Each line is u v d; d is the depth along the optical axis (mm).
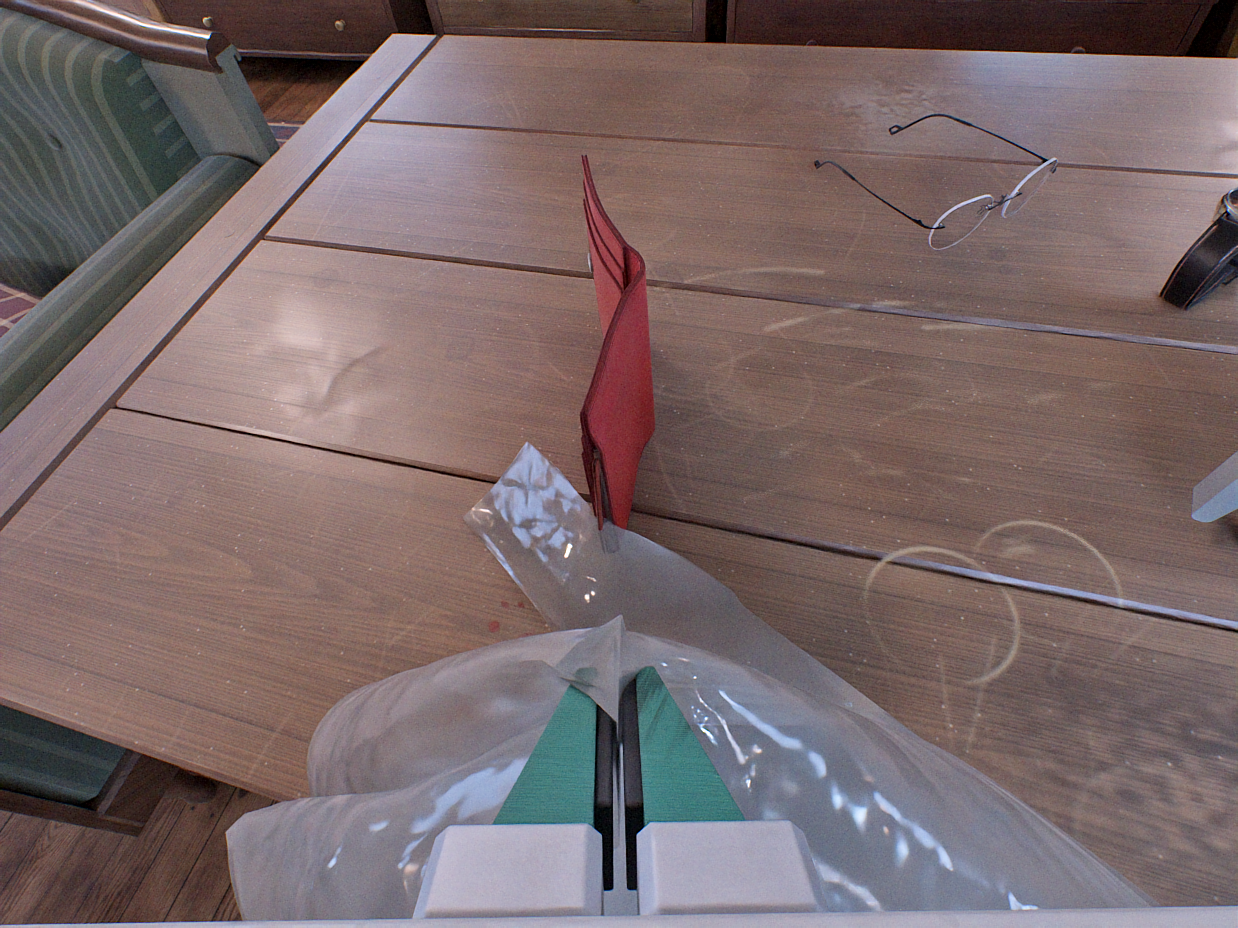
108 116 801
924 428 412
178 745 342
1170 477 377
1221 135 551
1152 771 295
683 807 73
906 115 612
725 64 698
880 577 359
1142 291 460
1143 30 1605
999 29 1683
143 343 527
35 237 999
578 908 60
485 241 561
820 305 486
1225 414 397
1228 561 346
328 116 713
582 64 728
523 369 472
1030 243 498
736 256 520
